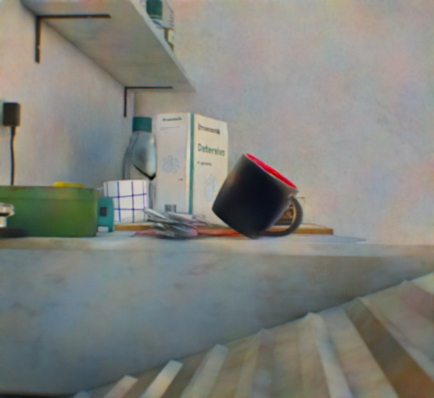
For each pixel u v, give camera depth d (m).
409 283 0.436
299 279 0.496
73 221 0.830
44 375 0.511
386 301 0.432
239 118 2.389
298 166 2.365
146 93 2.422
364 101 2.351
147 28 1.538
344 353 0.330
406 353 0.268
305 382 0.298
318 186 2.357
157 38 1.625
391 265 0.490
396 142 2.339
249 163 0.822
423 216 2.324
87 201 0.852
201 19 2.410
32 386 0.512
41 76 1.488
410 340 0.310
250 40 2.393
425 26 2.339
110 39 1.640
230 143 2.390
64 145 1.651
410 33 2.343
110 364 0.507
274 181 0.813
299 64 2.375
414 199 2.328
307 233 1.245
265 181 0.813
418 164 2.330
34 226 0.802
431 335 0.305
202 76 2.405
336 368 0.299
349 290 0.492
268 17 2.389
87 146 1.845
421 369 0.239
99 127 1.962
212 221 1.590
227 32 2.401
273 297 0.497
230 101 2.394
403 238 2.329
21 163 1.382
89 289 0.510
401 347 0.280
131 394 0.424
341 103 2.358
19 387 0.513
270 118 2.379
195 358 0.475
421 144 2.331
